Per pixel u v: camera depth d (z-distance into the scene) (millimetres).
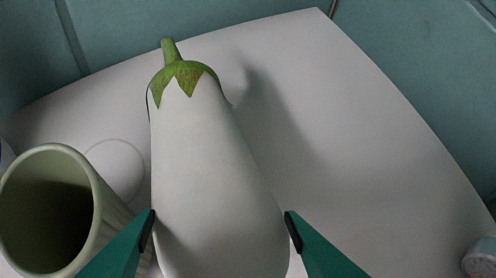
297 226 136
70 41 267
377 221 252
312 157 280
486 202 333
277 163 271
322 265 104
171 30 342
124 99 285
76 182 160
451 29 300
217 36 354
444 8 295
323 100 320
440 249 241
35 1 198
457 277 224
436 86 357
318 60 354
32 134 244
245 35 361
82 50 284
